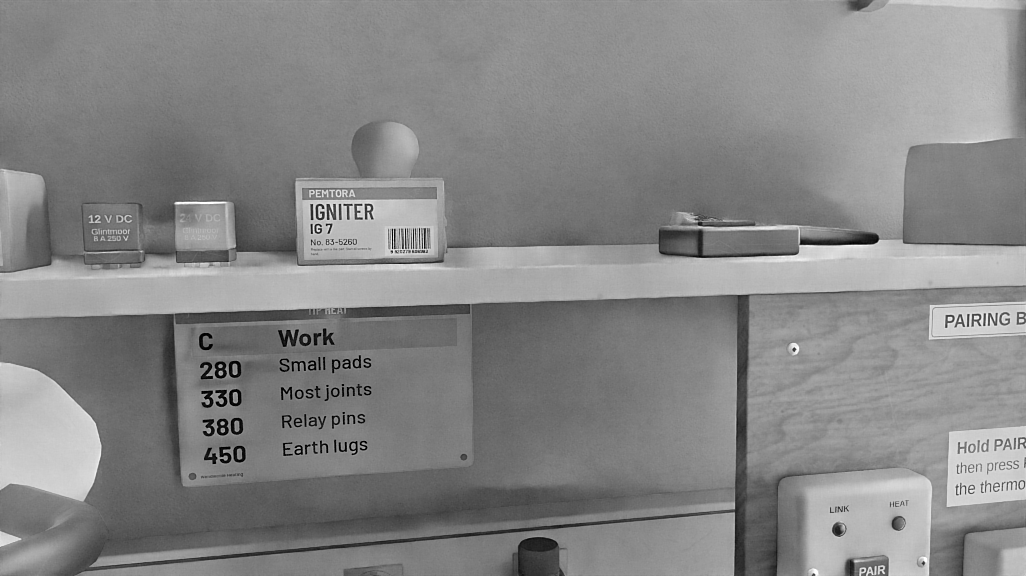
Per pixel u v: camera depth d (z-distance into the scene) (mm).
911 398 541
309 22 682
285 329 692
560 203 739
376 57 696
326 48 687
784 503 514
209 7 666
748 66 765
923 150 676
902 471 528
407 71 702
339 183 485
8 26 637
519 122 725
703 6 751
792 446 526
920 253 551
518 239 734
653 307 765
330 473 710
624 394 767
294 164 689
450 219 720
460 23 708
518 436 749
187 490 693
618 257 541
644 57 744
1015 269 531
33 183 491
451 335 722
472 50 712
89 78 652
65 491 194
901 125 802
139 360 677
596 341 757
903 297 533
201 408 684
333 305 445
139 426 681
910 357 538
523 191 731
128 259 473
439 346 720
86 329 667
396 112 703
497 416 743
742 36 761
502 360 740
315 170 693
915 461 546
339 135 695
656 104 750
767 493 525
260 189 685
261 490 706
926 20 798
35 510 162
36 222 494
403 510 733
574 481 764
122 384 676
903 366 538
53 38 644
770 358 518
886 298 531
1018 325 553
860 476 519
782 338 518
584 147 739
